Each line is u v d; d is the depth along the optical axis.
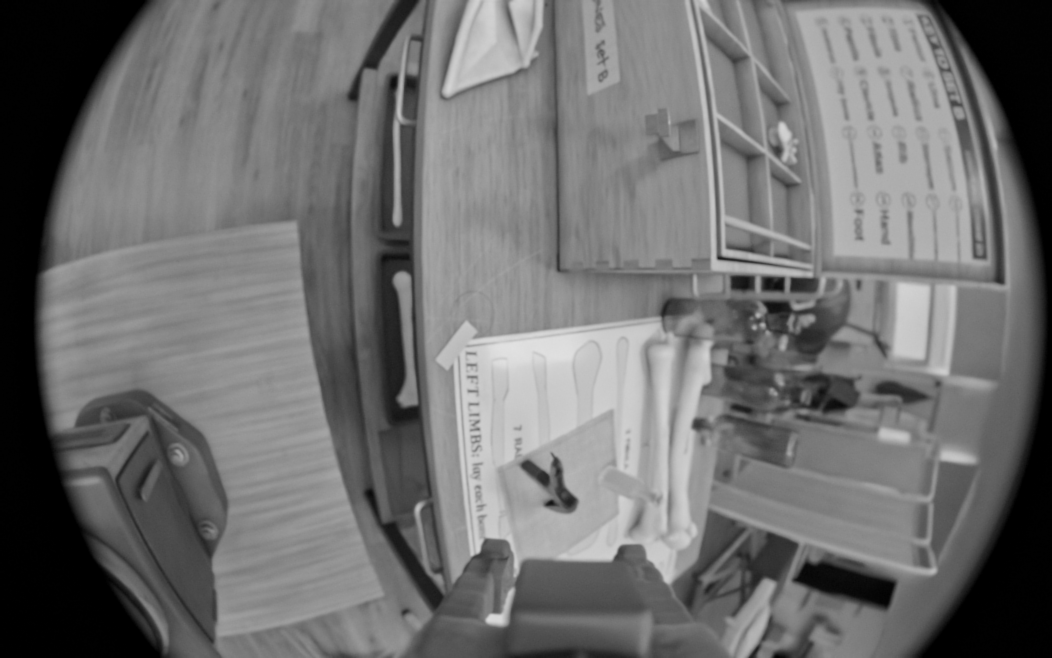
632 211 0.369
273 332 0.366
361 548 0.437
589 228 0.419
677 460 0.644
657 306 0.601
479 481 0.422
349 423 1.057
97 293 0.218
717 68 0.393
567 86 0.422
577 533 0.533
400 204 0.892
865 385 3.655
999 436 1.974
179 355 0.295
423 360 0.381
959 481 2.373
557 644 0.063
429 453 0.398
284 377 0.376
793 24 0.500
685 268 0.329
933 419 2.849
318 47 0.858
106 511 0.110
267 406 0.364
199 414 0.310
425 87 0.347
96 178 0.483
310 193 0.932
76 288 0.194
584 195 0.420
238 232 0.330
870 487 1.808
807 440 2.473
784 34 0.496
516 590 0.075
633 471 0.604
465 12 0.324
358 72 0.818
